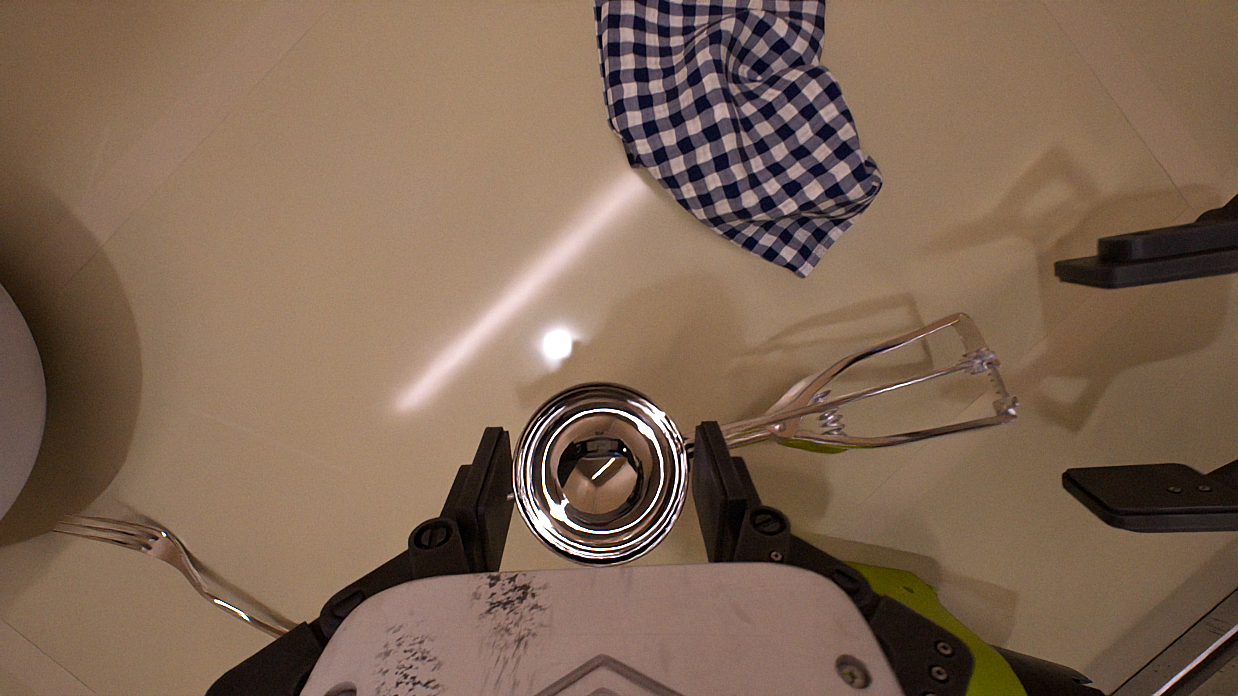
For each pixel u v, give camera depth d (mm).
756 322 298
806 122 256
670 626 85
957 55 286
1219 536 326
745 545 119
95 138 273
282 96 275
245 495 298
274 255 284
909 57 285
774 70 275
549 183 285
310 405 294
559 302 293
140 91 271
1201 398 315
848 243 295
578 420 186
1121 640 331
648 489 182
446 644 82
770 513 131
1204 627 326
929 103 288
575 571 95
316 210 282
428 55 275
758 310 298
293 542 302
